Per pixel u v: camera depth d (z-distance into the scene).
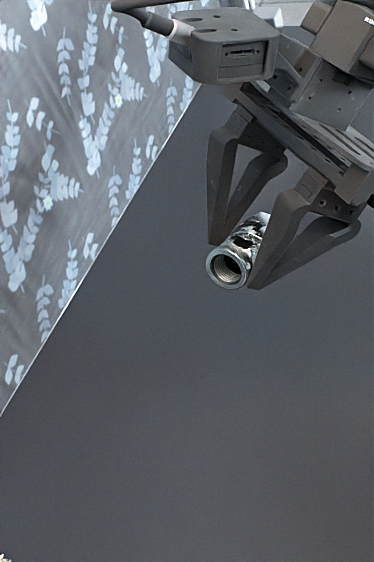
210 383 0.729
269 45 0.492
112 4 0.463
